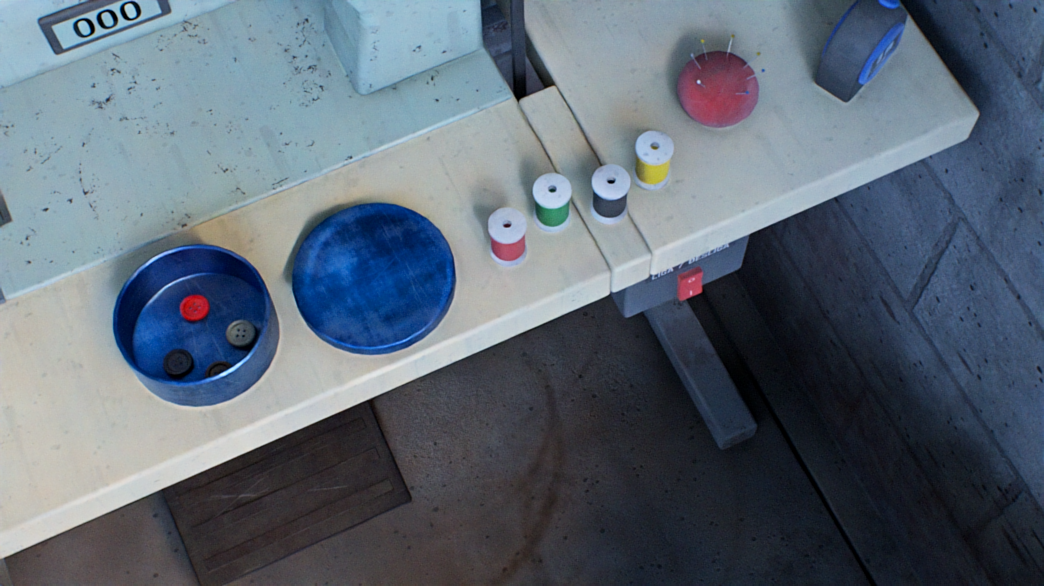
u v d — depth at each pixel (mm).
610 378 1871
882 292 1506
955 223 1297
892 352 1545
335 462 1725
